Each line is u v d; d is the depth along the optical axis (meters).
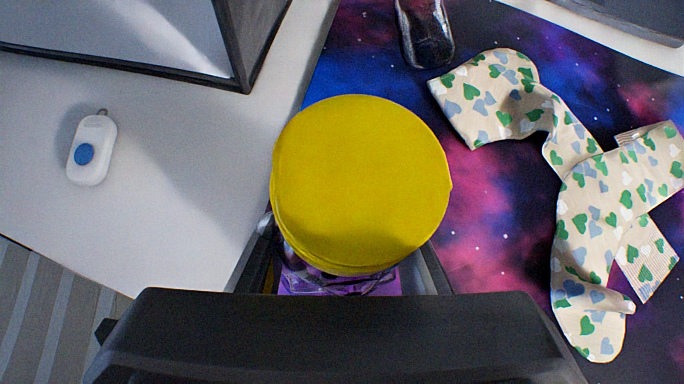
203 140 0.256
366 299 0.080
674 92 0.284
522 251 0.234
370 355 0.066
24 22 0.284
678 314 0.219
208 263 0.231
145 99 0.266
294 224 0.078
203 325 0.073
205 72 0.263
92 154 0.236
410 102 0.265
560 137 0.258
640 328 0.216
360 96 0.088
